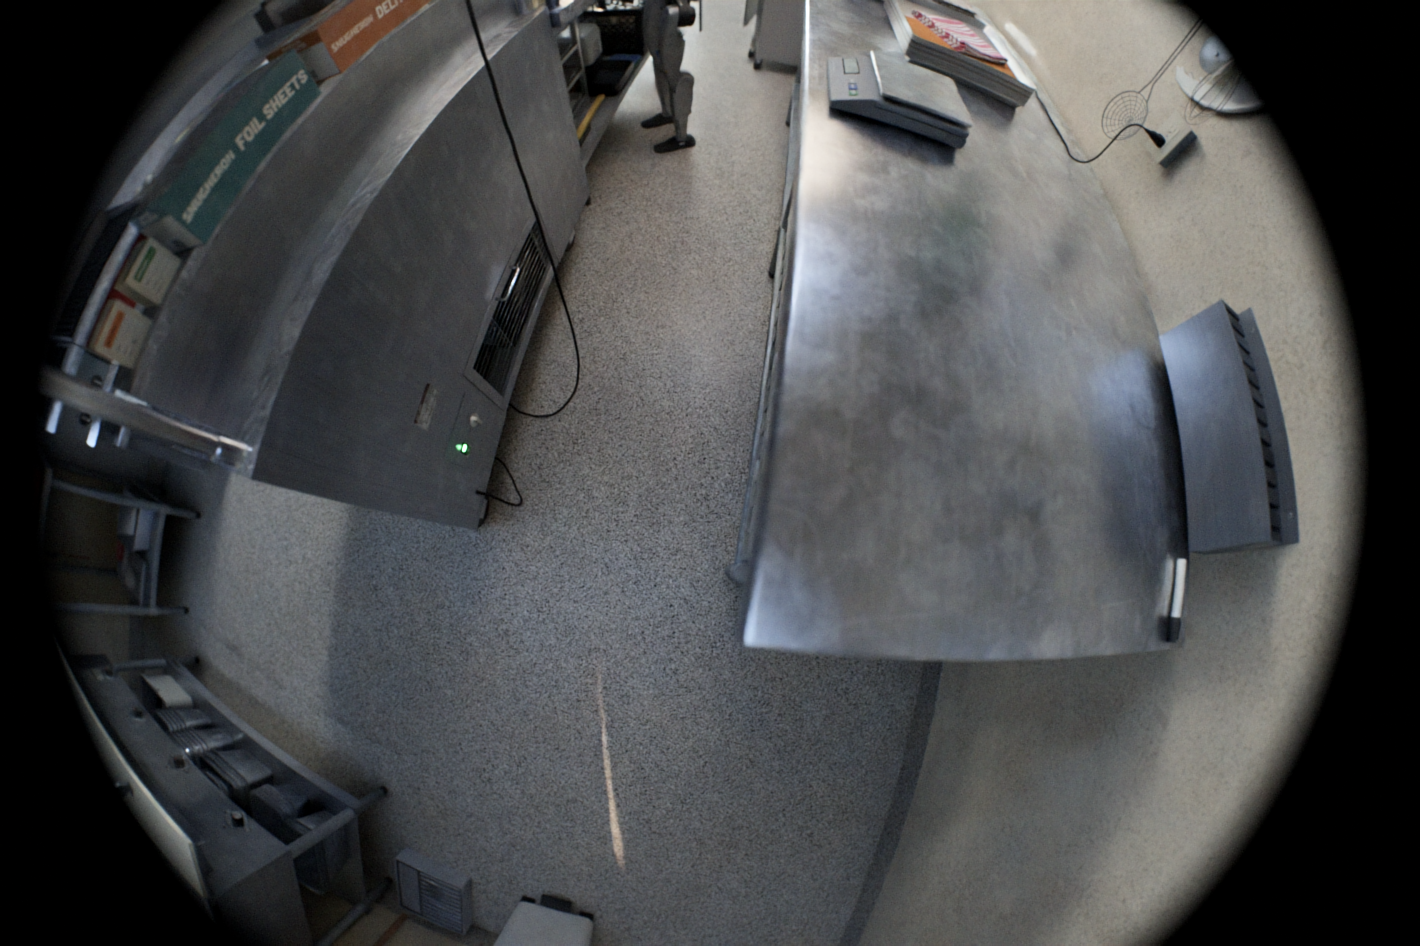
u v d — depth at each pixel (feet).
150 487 3.541
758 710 3.801
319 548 3.951
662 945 3.007
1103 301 1.608
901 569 1.266
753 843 3.427
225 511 3.944
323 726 3.423
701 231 5.058
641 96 5.844
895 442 1.363
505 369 3.553
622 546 4.139
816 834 3.455
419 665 3.738
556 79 2.756
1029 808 1.858
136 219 0.517
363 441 1.936
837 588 1.248
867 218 1.598
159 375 0.760
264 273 1.171
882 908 2.758
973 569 1.270
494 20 1.867
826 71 1.929
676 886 3.260
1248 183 0.746
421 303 2.198
